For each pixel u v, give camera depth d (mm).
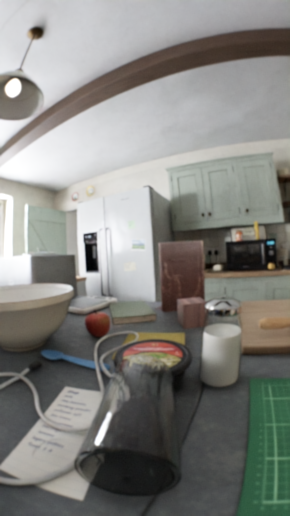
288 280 1386
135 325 551
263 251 1549
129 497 83
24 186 2994
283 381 201
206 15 543
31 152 2053
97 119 1633
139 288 1852
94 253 2241
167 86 1220
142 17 603
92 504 73
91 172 2903
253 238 1762
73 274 946
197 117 1619
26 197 3039
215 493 75
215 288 1709
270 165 1619
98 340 451
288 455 85
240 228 1890
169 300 666
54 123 1425
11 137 1658
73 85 1145
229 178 1847
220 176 1899
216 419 171
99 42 778
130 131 1885
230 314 233
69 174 2887
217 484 84
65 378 282
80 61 919
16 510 50
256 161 1693
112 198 1986
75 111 1314
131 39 771
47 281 804
